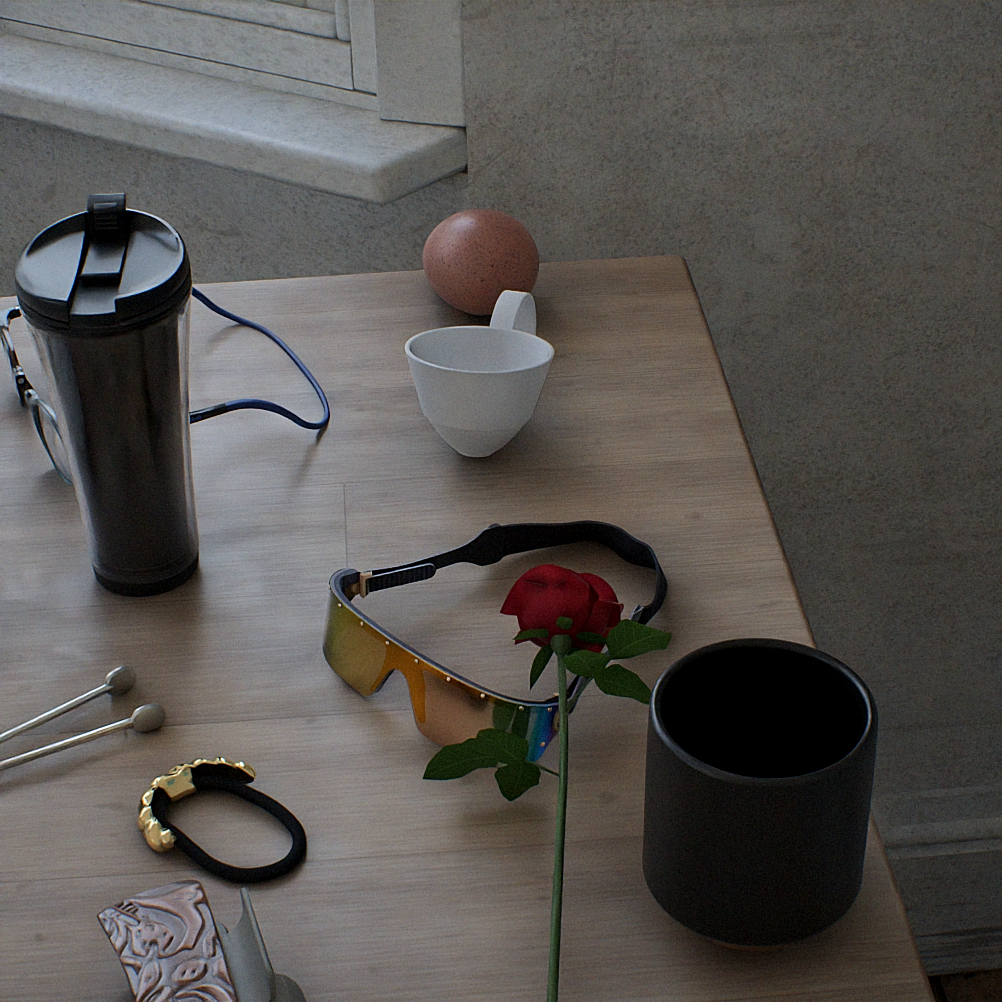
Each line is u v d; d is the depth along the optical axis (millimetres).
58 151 1434
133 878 777
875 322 1348
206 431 1040
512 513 975
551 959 722
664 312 1132
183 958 692
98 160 1418
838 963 735
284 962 741
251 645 895
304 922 757
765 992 724
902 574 1472
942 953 1681
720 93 1244
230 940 698
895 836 1599
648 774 718
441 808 807
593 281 1163
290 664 884
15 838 796
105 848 791
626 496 984
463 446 998
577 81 1231
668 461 1009
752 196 1286
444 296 1115
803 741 758
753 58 1232
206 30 1307
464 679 823
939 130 1271
